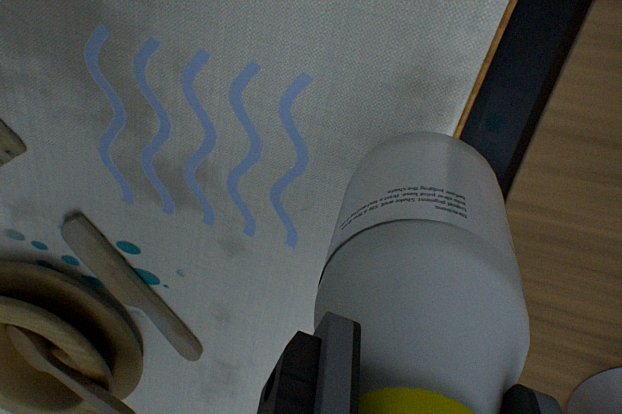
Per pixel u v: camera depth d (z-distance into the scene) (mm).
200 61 259
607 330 512
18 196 339
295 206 291
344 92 249
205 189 300
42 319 341
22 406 401
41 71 285
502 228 157
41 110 298
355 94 248
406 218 143
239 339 362
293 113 261
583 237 467
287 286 325
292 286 324
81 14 262
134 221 327
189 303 355
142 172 305
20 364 406
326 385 99
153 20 254
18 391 401
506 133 1148
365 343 122
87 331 376
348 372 103
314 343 110
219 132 278
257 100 262
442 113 243
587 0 386
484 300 127
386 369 116
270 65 251
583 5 400
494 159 1185
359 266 136
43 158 317
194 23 250
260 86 258
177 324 362
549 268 491
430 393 107
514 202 465
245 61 253
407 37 229
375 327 123
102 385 364
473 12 219
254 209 299
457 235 138
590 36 385
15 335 384
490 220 153
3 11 272
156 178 304
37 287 362
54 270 357
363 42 235
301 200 288
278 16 238
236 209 302
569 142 427
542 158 438
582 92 405
